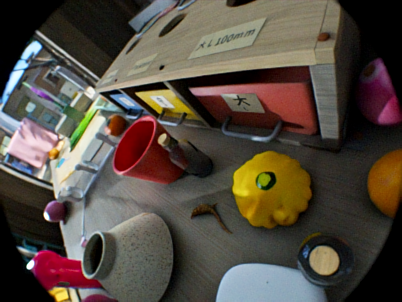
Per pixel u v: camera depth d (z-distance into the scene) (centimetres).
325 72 11.2
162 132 27.9
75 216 52.4
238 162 26.9
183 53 21.7
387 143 16.3
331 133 16.7
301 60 11.4
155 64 26.2
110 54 214.5
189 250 24.9
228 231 22.5
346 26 12.0
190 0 34.9
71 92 859.4
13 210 172.3
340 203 17.1
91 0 180.2
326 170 19.3
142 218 28.0
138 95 38.8
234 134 24.7
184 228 27.1
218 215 24.8
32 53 536.2
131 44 49.2
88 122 92.0
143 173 27.4
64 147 108.2
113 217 39.6
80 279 27.6
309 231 17.7
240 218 22.8
